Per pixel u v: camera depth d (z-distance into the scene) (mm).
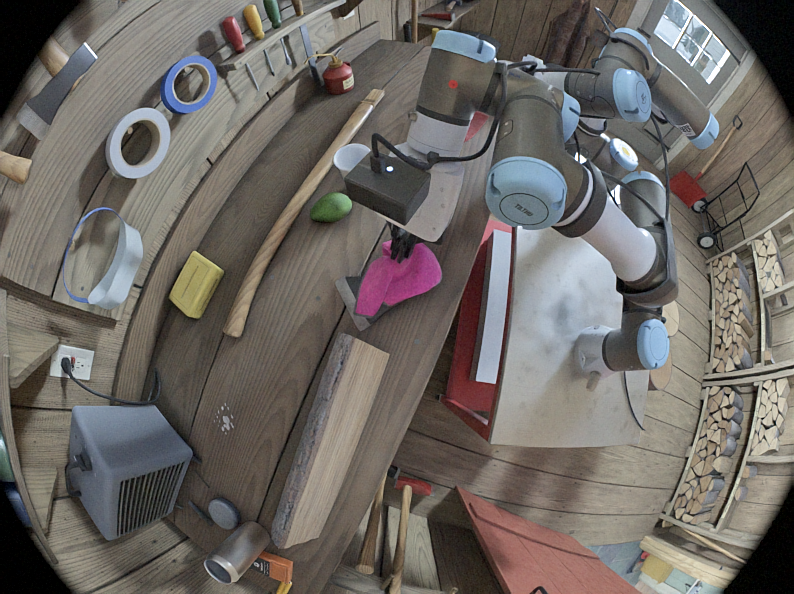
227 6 221
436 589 559
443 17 830
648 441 1135
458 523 1102
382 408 442
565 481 1129
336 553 368
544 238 587
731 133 600
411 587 536
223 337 478
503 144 175
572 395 500
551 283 561
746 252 982
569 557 668
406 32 746
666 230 188
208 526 367
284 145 585
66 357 222
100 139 181
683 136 1153
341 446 394
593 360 465
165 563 237
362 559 449
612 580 436
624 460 1124
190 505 367
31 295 130
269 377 455
